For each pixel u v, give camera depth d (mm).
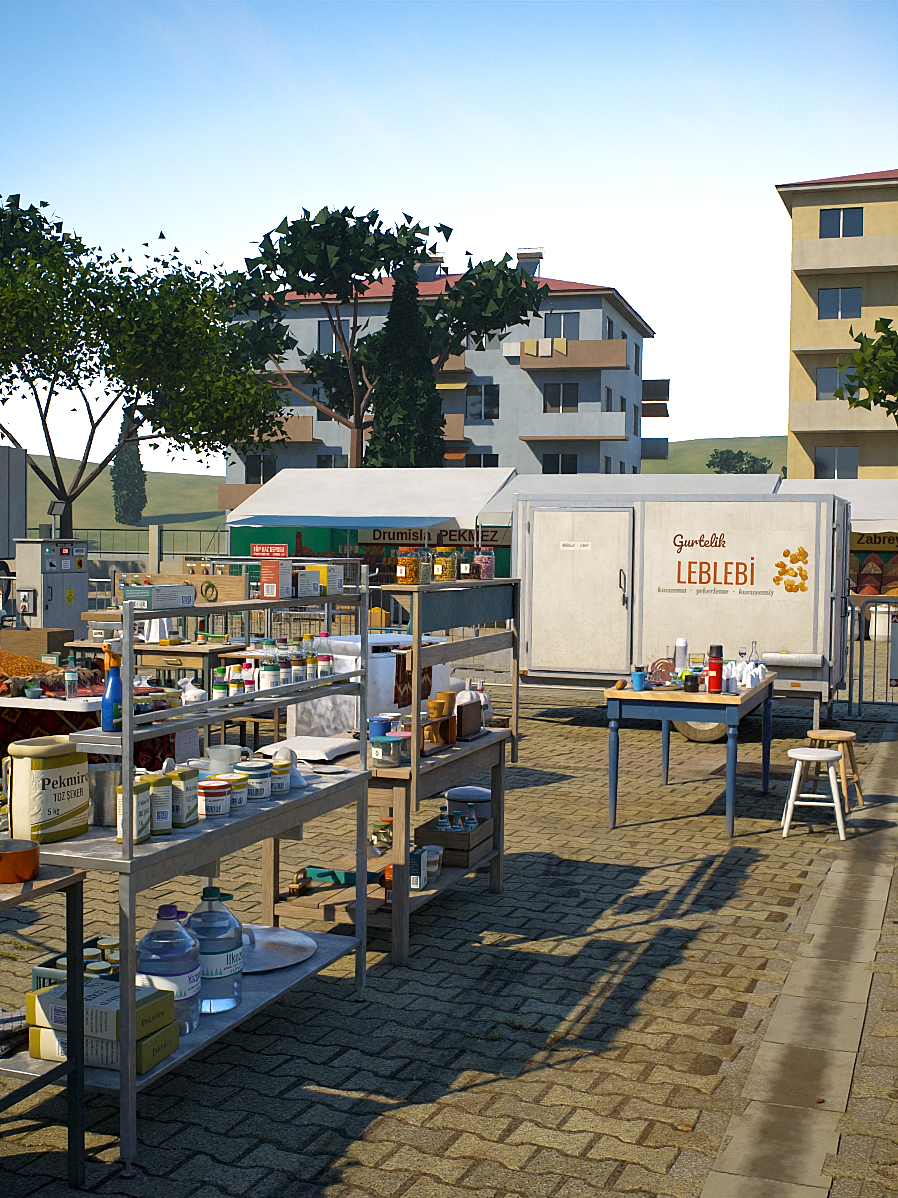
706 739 11141
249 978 4359
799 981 5110
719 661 7632
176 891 6295
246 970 4394
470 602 5736
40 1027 3656
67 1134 3706
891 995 4967
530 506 11734
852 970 5251
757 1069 4243
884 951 5495
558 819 8039
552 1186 3449
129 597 3584
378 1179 3478
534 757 10329
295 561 13636
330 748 5370
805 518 10976
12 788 3595
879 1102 4005
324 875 5593
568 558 11615
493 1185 3456
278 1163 3562
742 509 11140
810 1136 3766
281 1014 4681
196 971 3877
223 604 3936
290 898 5431
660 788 9090
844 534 11569
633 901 6228
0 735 8198
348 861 6052
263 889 5412
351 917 5295
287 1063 4244
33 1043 3650
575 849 7265
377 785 5245
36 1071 3567
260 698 4274
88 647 10221
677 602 11345
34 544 13987
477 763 6005
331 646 8509
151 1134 3718
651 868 6865
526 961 5312
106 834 3708
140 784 3615
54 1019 3625
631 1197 3396
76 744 3458
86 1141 3666
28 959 5243
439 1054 4338
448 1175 3506
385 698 8390
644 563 11425
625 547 11449
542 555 11690
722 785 9230
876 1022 4683
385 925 5248
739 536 11155
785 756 10516
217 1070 4177
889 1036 4547
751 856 7141
